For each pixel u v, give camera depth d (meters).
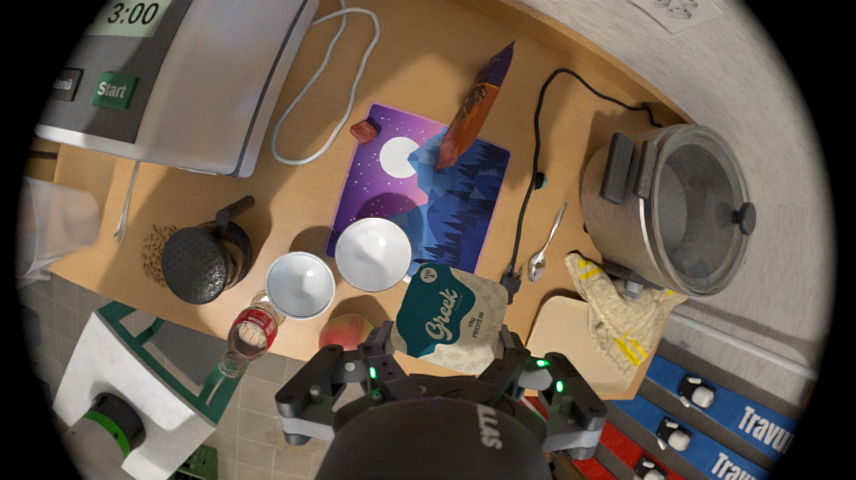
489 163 0.455
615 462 0.871
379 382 0.135
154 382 0.502
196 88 0.177
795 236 0.507
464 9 0.409
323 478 0.069
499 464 0.066
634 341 0.570
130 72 0.130
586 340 0.547
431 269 0.217
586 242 0.515
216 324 0.415
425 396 0.132
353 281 0.388
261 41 0.245
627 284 0.476
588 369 0.562
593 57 0.425
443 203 0.451
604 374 0.575
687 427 0.633
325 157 0.412
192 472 1.107
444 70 0.422
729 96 0.352
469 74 0.430
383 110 0.413
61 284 1.025
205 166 0.242
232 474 1.382
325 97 0.397
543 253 0.500
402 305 0.207
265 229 0.411
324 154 0.411
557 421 0.120
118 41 0.122
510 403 0.125
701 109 0.432
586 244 0.515
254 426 1.365
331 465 0.073
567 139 0.477
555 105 0.464
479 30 0.420
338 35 0.377
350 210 0.427
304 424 0.121
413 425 0.078
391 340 0.197
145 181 0.358
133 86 0.130
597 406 0.114
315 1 0.330
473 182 0.455
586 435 0.112
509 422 0.085
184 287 0.305
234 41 0.198
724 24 0.230
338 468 0.069
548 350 0.531
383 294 0.459
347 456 0.073
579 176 0.492
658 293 0.517
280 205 0.410
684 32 0.287
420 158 0.434
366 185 0.426
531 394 0.545
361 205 0.429
